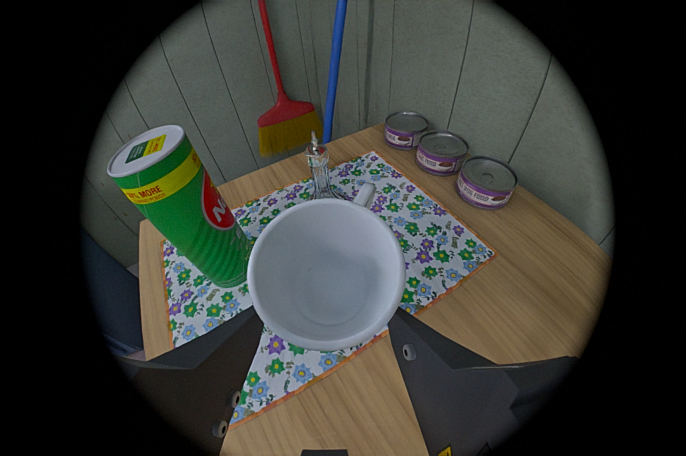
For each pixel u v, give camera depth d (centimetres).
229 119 83.4
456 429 6.0
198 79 69.3
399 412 19.0
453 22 35.6
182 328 24.5
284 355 22.6
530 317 23.2
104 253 83.4
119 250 89.9
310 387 20.7
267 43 70.3
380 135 48.2
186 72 66.0
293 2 67.7
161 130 17.9
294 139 98.1
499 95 35.6
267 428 18.5
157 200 16.1
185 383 5.5
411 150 44.1
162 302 26.7
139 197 15.5
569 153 29.9
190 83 68.8
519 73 31.0
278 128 92.6
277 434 18.2
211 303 26.4
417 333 8.7
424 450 16.8
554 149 31.7
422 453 16.6
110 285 79.2
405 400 19.6
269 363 22.1
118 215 81.2
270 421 18.9
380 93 62.4
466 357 7.1
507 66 32.1
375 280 13.2
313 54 83.2
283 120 90.0
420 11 39.7
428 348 7.8
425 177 38.8
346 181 39.2
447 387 6.7
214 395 6.9
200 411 6.0
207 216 19.9
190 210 18.3
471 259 28.3
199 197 18.6
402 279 10.1
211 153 88.2
